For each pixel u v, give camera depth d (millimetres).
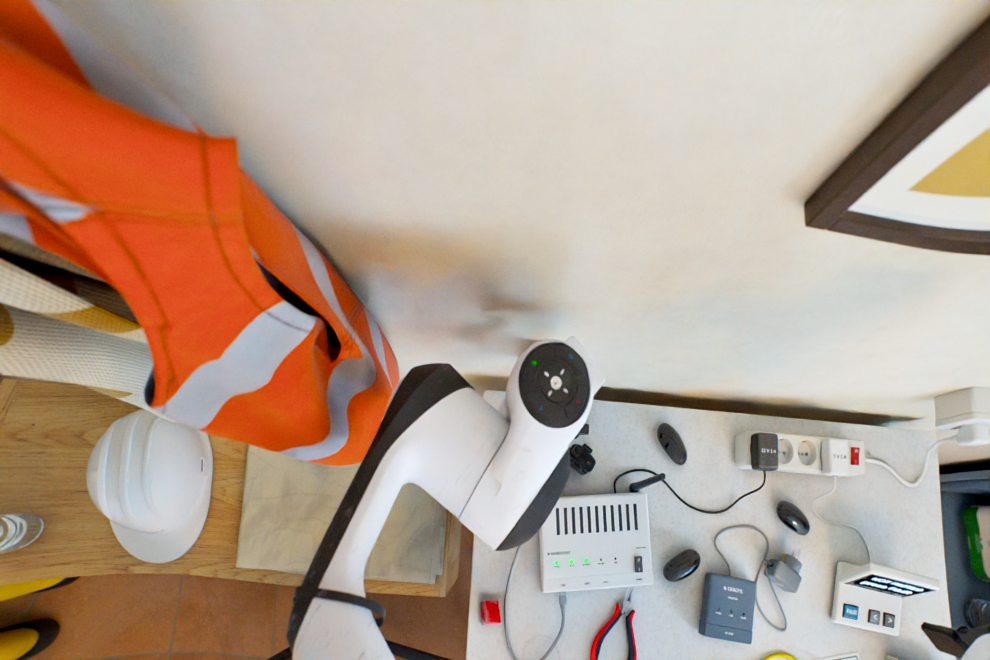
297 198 465
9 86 209
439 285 625
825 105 325
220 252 293
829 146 360
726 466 1002
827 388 928
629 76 320
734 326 688
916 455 1055
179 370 342
